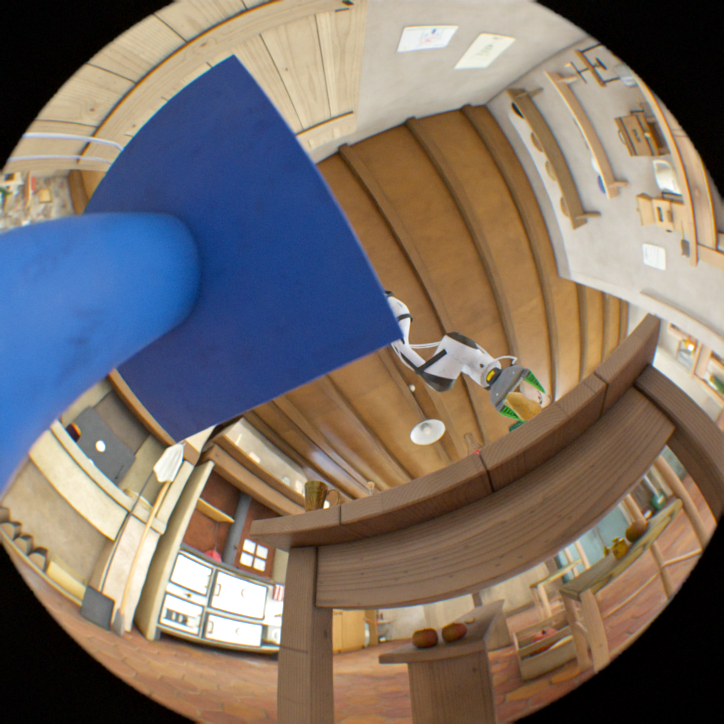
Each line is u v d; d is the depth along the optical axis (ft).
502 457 0.788
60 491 1.089
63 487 1.199
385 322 0.604
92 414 2.919
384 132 4.313
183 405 0.724
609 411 0.711
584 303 6.189
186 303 0.503
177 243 0.405
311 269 0.537
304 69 1.039
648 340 0.532
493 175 4.741
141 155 0.306
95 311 0.203
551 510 0.626
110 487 2.196
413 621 6.279
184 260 0.436
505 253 5.894
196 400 0.712
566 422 0.704
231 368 0.655
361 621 5.229
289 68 0.954
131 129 0.603
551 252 5.730
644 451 0.409
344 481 10.585
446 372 2.019
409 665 0.679
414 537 0.931
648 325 0.546
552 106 1.639
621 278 3.166
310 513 1.079
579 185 2.908
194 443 4.954
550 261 5.886
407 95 2.649
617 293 3.552
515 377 1.647
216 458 5.279
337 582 0.864
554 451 0.797
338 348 0.635
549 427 0.733
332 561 1.000
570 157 2.511
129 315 0.293
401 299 6.614
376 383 7.911
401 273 6.264
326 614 0.753
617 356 0.652
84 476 1.792
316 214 0.475
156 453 4.324
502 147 4.202
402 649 0.818
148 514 2.651
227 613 2.456
